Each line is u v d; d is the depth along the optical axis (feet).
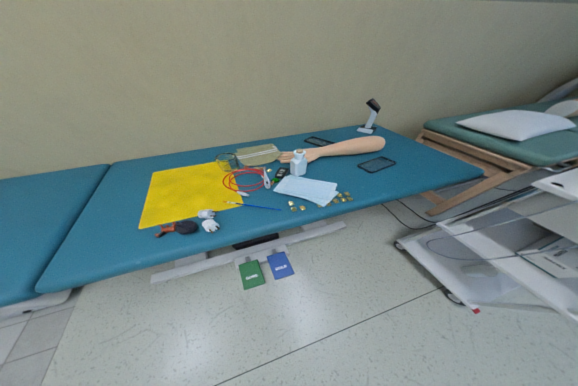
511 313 2.560
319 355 2.265
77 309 2.728
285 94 2.338
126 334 2.477
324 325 2.503
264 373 2.153
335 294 2.806
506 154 2.434
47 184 1.935
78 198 1.748
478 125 2.643
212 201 1.658
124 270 1.215
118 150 2.316
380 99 2.914
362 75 2.435
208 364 2.226
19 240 1.374
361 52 2.162
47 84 1.578
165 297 2.830
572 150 2.233
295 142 2.598
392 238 3.569
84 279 1.157
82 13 1.307
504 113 2.695
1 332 2.529
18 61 1.414
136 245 1.315
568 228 1.376
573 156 2.214
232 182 1.878
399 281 2.933
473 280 2.549
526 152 2.268
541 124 2.380
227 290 2.888
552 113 3.022
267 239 3.321
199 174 2.008
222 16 1.538
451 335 2.387
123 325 2.558
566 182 1.323
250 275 2.650
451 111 3.822
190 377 2.142
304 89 2.357
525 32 2.627
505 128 2.432
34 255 1.271
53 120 1.822
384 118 3.358
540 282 1.677
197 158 2.301
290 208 1.567
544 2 2.311
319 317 2.577
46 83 1.570
